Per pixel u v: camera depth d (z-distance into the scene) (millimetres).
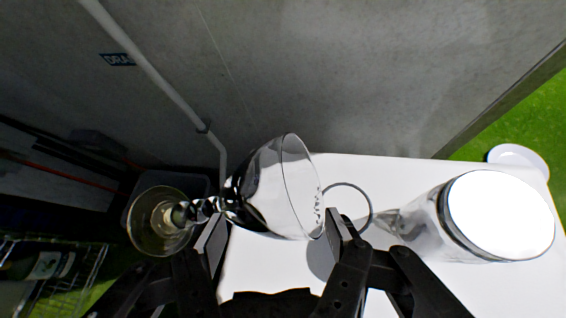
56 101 613
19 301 1043
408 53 322
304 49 342
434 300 74
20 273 882
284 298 79
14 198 1520
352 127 520
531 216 160
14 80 544
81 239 994
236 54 370
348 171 342
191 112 498
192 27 333
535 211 161
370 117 475
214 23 323
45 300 1184
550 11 249
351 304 69
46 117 724
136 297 84
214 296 74
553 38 275
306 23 303
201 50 373
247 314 73
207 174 1079
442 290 78
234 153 777
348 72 371
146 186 1008
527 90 347
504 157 1146
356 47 325
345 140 581
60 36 389
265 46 347
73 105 617
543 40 279
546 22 259
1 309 1066
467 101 392
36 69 489
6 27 388
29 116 737
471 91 370
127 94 529
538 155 1113
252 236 321
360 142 580
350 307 68
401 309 91
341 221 125
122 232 1289
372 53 331
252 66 389
